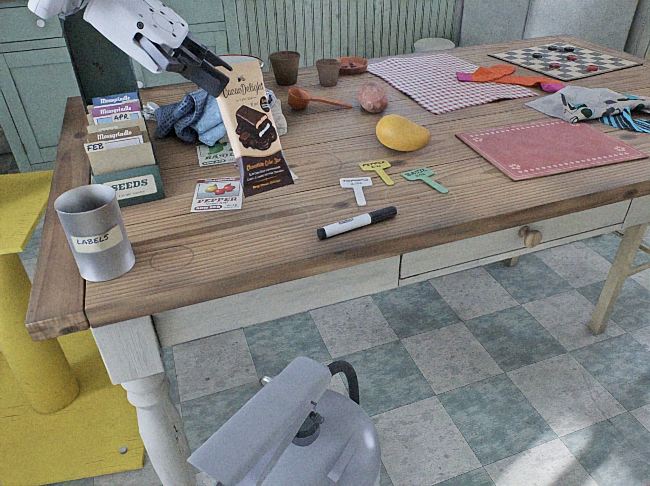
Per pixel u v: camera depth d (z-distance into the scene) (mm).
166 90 1347
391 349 1573
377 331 1638
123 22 574
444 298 1760
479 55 1544
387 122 982
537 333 1613
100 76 1026
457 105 1198
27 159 2459
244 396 1441
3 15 2120
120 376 767
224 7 2388
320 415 594
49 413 1395
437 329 1638
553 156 956
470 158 971
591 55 1501
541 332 1616
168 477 949
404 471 1245
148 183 844
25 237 1002
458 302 1741
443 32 3347
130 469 1262
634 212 1008
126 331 726
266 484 590
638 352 1538
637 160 946
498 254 939
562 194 850
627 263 1450
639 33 2995
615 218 996
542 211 835
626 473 1227
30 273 1935
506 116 1139
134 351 750
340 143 1041
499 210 814
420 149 1008
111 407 1407
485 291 1784
